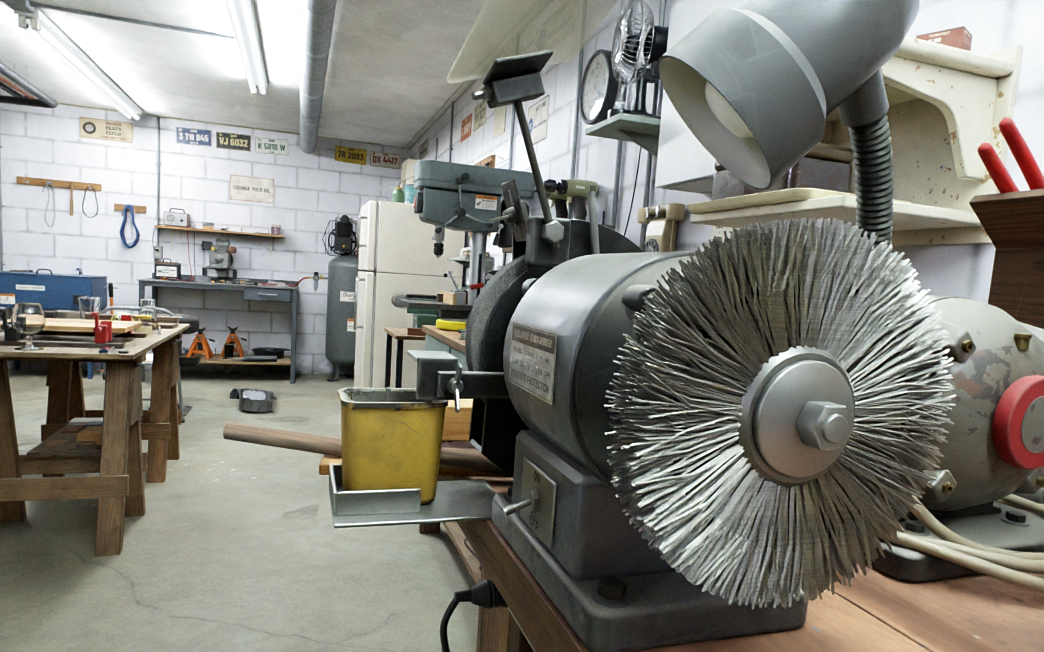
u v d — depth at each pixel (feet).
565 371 1.203
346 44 12.237
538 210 10.090
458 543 7.161
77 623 6.428
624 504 1.260
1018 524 1.775
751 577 0.995
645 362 0.875
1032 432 1.565
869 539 1.058
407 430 1.739
